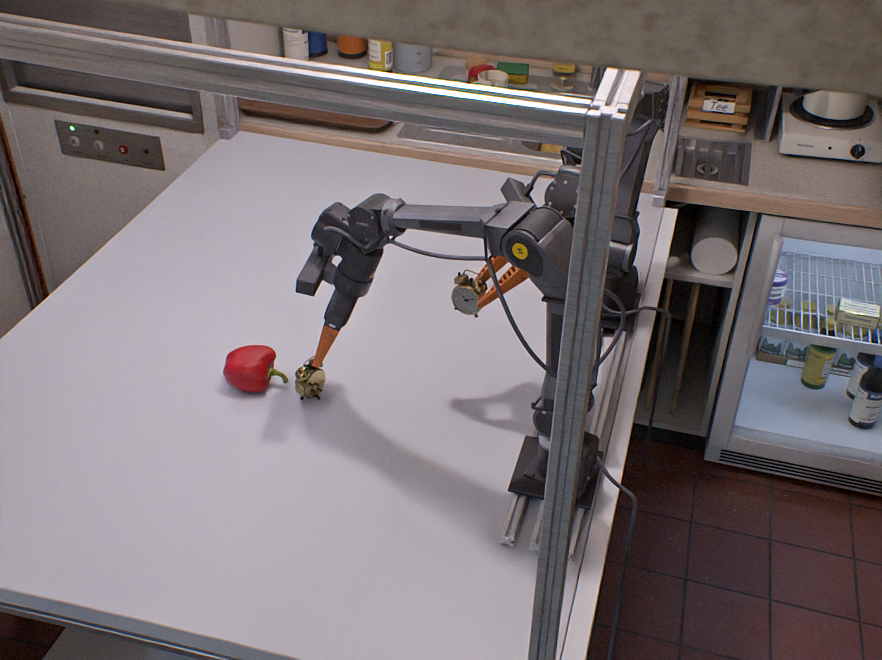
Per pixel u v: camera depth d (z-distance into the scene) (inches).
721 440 112.09
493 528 60.69
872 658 97.52
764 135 104.79
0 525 60.43
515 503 61.26
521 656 53.74
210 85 35.45
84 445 65.79
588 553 59.52
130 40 36.22
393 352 74.13
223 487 62.96
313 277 62.26
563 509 42.19
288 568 58.01
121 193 114.26
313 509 61.61
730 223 104.69
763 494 113.70
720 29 8.14
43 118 111.26
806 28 7.98
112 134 109.86
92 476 63.60
